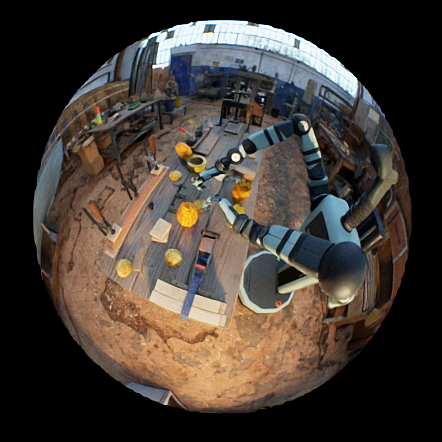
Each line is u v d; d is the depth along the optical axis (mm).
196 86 4201
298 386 512
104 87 1770
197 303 419
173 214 633
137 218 595
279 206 1833
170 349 834
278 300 979
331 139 1828
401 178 512
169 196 683
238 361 839
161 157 2087
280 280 1010
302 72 2606
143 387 376
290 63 2462
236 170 805
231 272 531
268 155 2491
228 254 569
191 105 3813
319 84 2686
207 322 388
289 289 870
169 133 2555
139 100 1898
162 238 541
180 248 555
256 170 878
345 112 1788
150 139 545
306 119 376
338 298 136
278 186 2046
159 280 439
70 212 1293
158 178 713
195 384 631
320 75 2306
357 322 880
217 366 795
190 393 531
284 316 1108
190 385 613
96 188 1611
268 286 1038
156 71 3664
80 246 1124
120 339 745
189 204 520
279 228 321
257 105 1214
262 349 916
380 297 655
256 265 1125
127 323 873
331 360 665
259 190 1936
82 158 1459
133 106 1658
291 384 576
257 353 891
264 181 2055
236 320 1071
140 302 1018
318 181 498
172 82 2349
